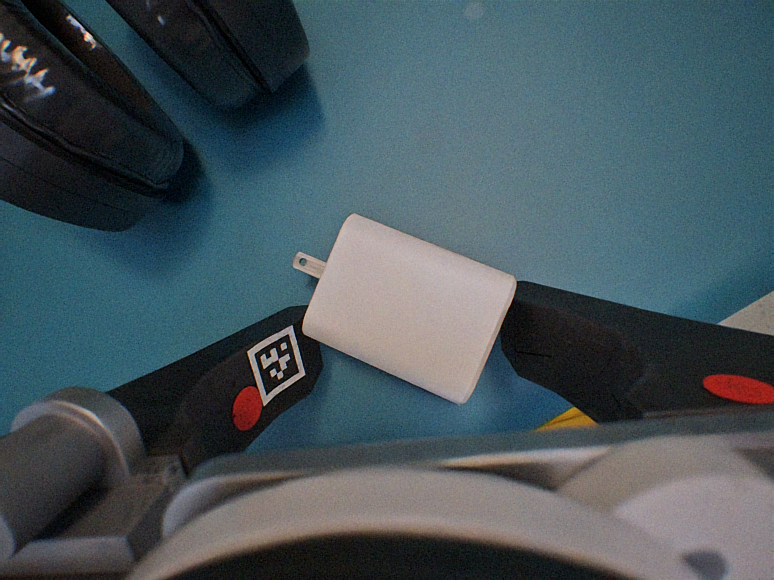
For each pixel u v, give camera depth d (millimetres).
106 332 168
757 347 60
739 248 134
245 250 160
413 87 152
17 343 174
